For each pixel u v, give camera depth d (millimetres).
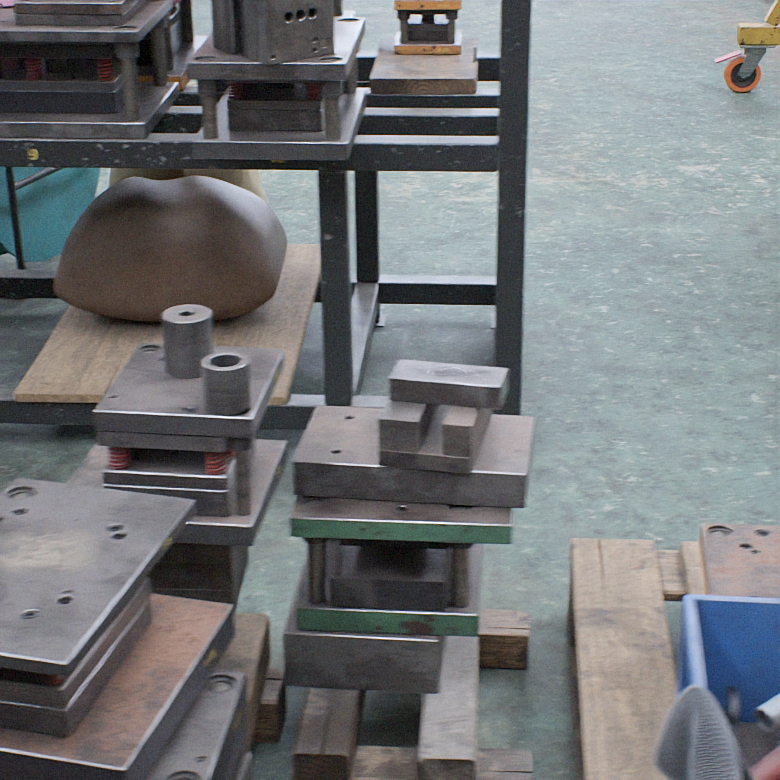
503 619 2304
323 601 2028
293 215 4170
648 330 3435
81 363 3014
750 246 3911
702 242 3942
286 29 2495
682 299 3597
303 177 4473
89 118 2714
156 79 2906
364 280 3436
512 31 2569
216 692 1688
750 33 5172
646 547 2338
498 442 2006
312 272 3447
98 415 1806
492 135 2827
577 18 6370
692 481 2807
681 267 3784
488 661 2289
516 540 2627
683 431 2988
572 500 2749
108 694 1589
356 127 2702
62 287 3082
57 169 3662
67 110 2741
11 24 2675
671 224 4069
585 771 1875
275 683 2150
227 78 2527
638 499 2750
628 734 1935
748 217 4112
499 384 1933
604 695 2008
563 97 5245
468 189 4356
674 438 2962
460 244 3950
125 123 2685
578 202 4242
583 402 3108
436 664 2020
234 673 1710
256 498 1888
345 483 1968
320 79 2517
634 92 5292
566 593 2477
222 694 1676
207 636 1681
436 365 1986
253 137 2590
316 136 2591
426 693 2042
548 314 3525
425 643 2009
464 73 2969
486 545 2613
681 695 1578
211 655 1683
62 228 3830
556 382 3195
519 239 2714
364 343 3134
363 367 3095
